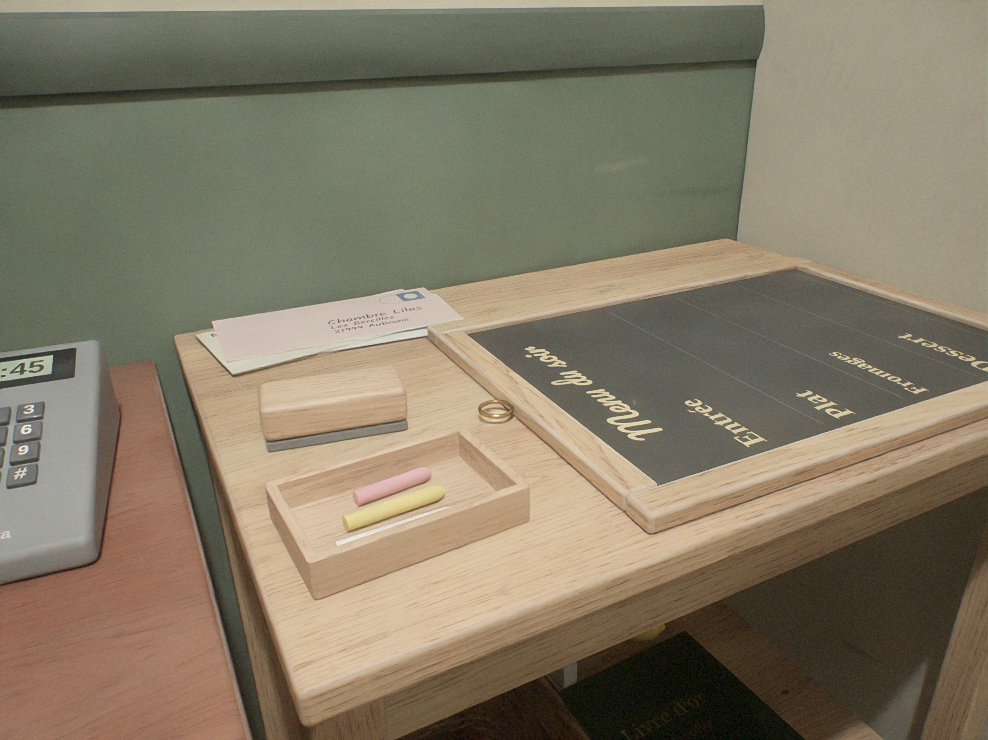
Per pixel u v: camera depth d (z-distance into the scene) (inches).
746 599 45.88
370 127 29.49
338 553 14.80
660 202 37.35
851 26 31.90
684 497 17.00
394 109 29.67
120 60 24.55
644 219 37.27
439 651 14.01
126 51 24.54
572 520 17.22
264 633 32.47
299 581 15.51
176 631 15.38
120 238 26.86
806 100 34.64
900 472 19.23
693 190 38.03
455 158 31.57
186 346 27.44
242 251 28.96
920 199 30.77
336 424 20.48
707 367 23.99
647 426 20.53
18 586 16.76
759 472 17.88
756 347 25.39
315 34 26.98
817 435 19.44
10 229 25.24
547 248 35.28
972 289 29.64
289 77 27.19
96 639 15.23
